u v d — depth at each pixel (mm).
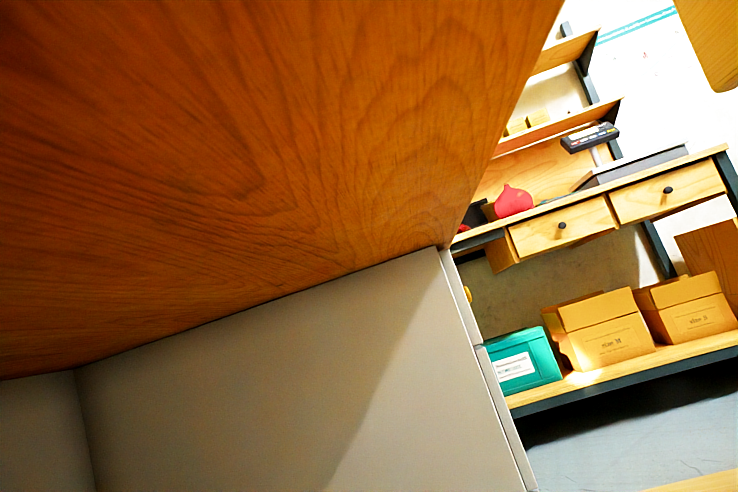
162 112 149
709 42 369
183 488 618
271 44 134
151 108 145
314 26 133
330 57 148
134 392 640
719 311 1937
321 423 612
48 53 115
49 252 230
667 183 1857
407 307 620
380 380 612
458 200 410
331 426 610
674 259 2484
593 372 1896
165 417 632
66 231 213
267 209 267
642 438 1648
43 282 270
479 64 185
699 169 1853
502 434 590
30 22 106
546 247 1867
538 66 2516
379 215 368
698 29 375
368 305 625
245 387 627
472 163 314
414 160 268
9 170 156
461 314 632
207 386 632
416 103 199
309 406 616
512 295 2533
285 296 638
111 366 647
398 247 553
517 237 1882
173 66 131
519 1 155
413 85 183
